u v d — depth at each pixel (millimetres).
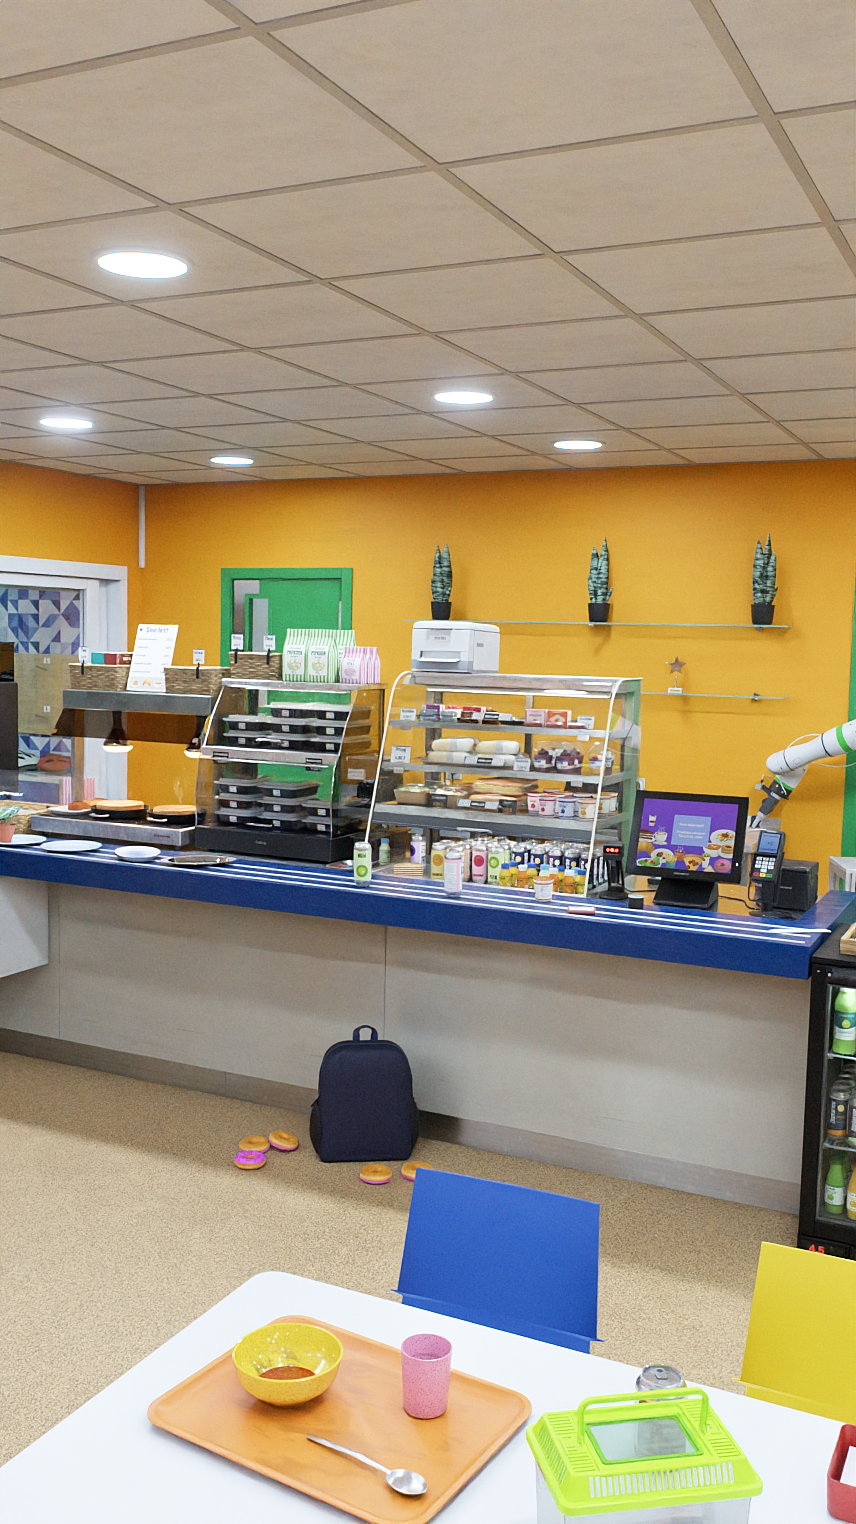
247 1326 1991
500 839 4967
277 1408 1777
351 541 7234
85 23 1889
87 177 2531
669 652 6502
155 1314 3467
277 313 3571
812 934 3937
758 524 6268
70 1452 1676
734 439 5587
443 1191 2376
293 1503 1588
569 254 2951
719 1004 4224
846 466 6074
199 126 2264
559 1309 2271
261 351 4055
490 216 2711
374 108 2170
